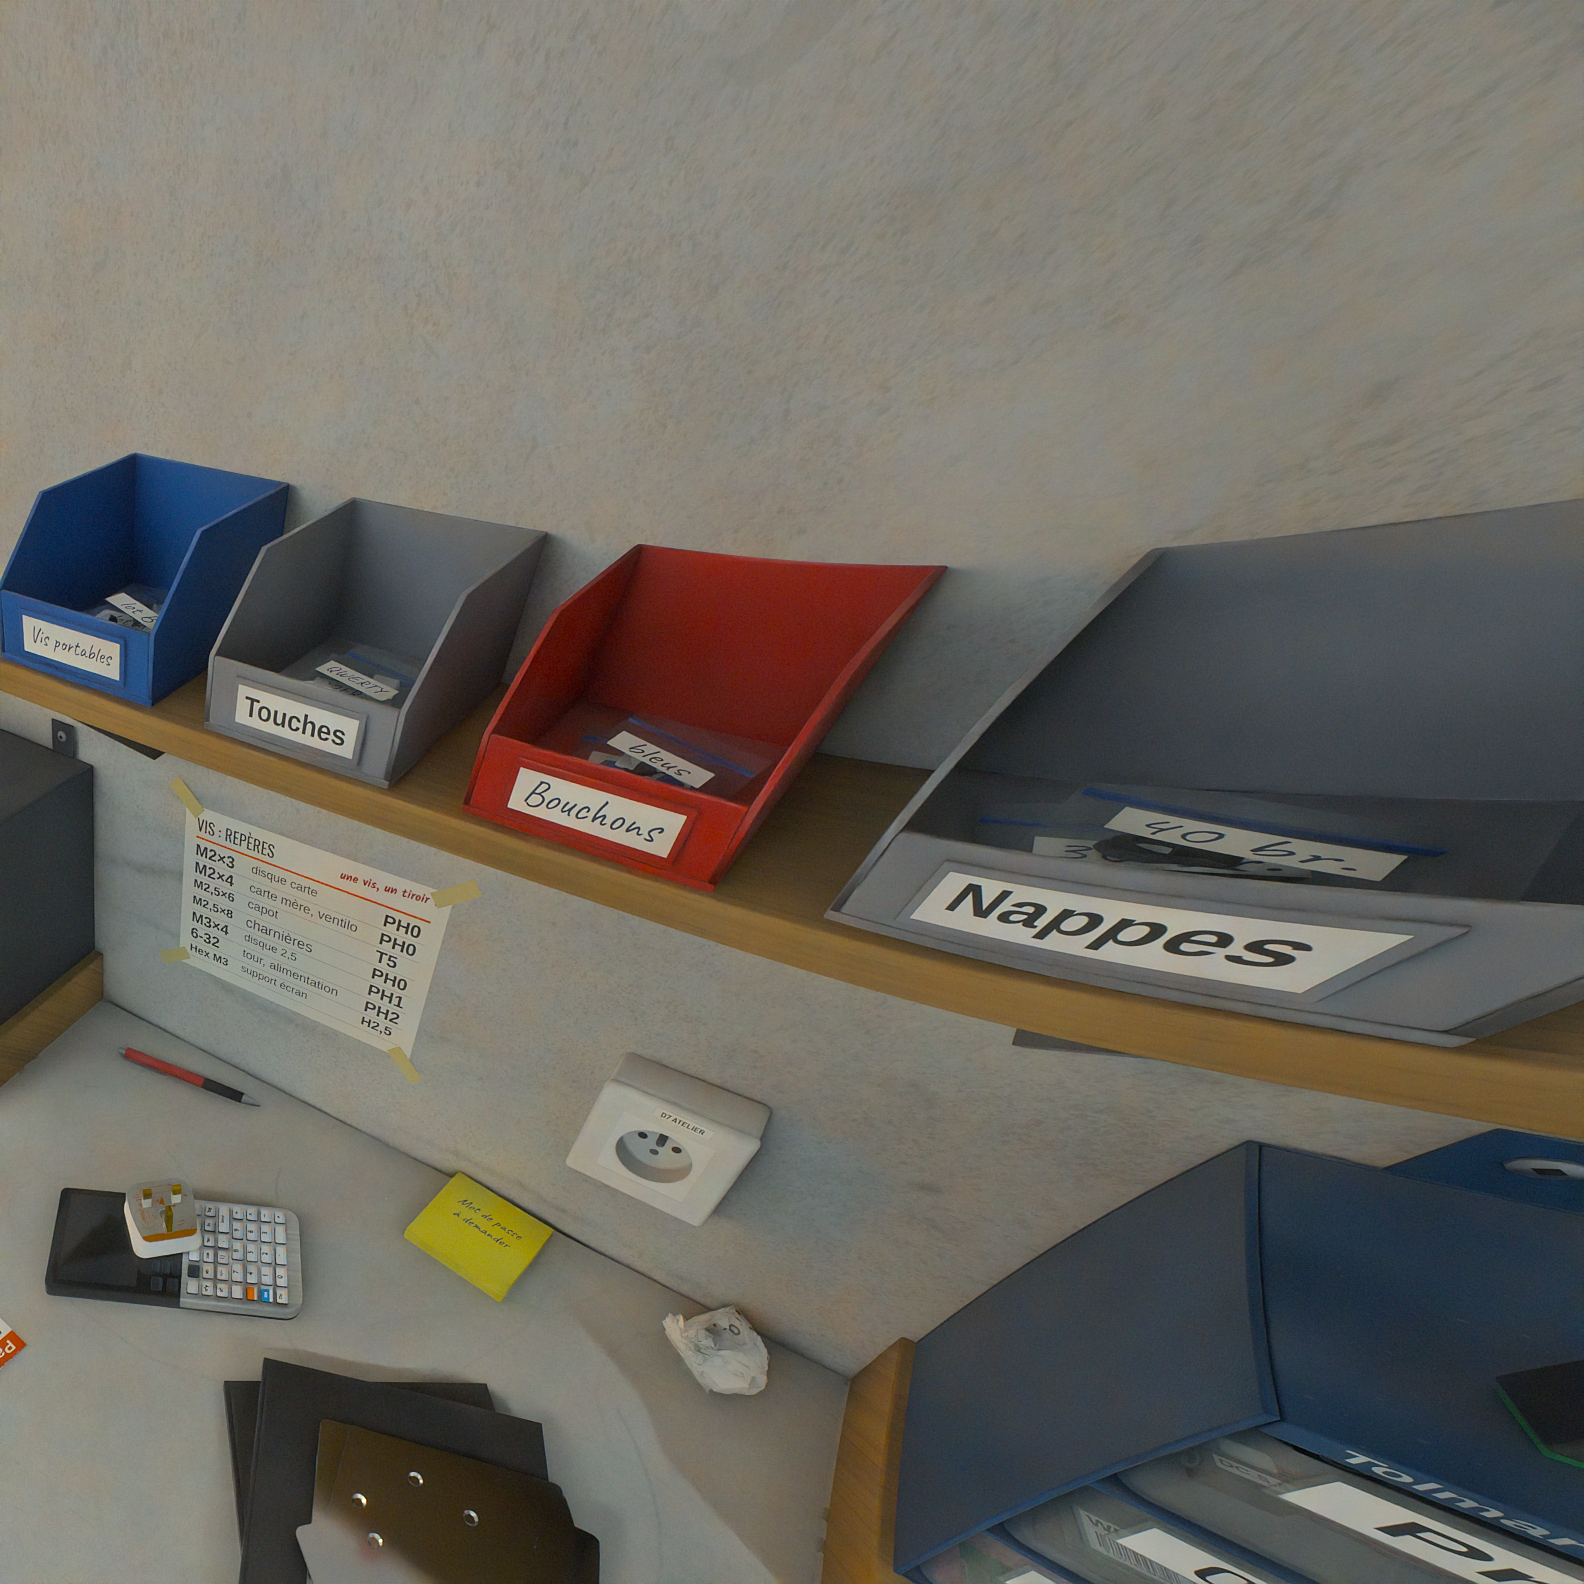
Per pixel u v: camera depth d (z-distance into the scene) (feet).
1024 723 1.473
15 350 2.074
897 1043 1.787
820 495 1.476
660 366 1.498
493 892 2.061
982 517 1.426
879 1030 1.790
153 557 2.070
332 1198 2.509
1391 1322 1.463
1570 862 1.275
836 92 1.359
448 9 1.494
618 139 1.444
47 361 2.042
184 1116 2.704
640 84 1.423
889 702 1.546
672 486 1.548
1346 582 1.344
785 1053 1.898
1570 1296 1.510
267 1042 2.727
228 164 1.695
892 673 1.529
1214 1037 1.178
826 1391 2.187
